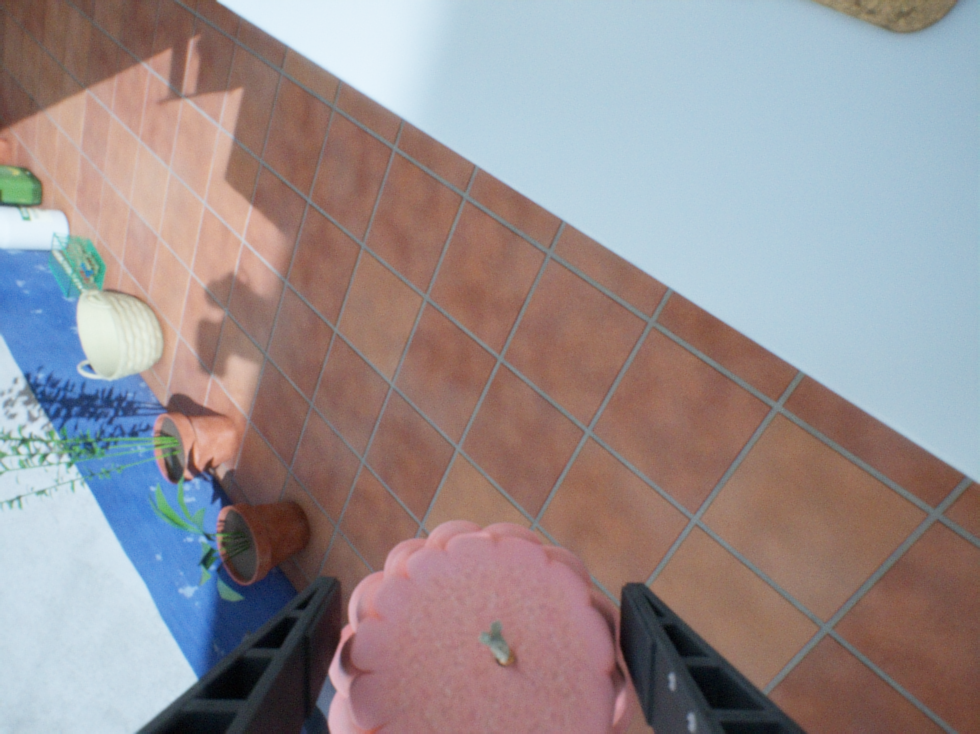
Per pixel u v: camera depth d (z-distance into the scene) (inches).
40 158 114.82
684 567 44.77
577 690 4.92
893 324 10.91
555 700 4.89
